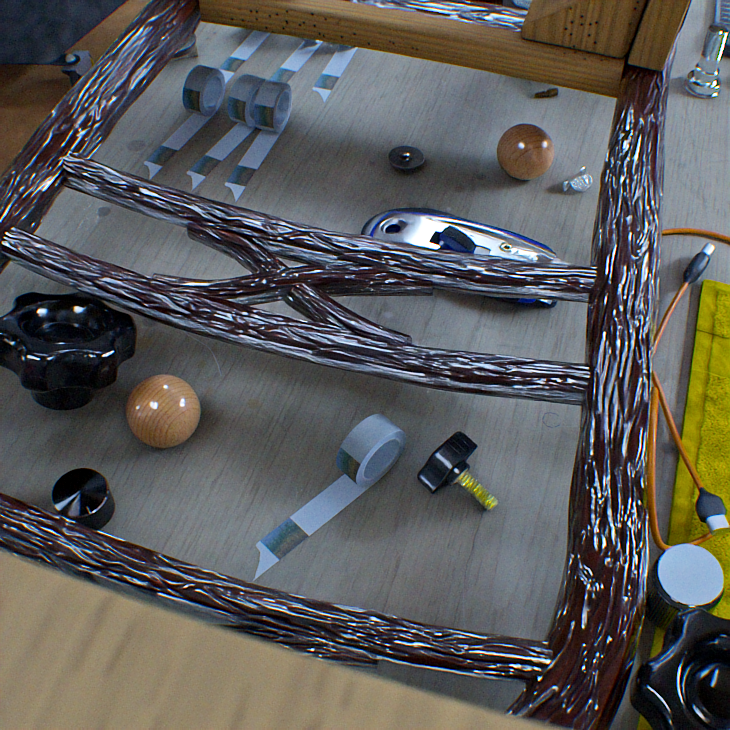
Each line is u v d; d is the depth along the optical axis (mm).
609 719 380
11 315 499
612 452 432
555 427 523
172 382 497
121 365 550
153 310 510
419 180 657
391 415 528
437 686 428
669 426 517
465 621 449
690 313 578
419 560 470
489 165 668
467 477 489
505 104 717
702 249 598
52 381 482
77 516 465
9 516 444
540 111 712
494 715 76
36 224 544
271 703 75
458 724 75
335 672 78
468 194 648
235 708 75
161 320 516
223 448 513
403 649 404
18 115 1625
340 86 730
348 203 641
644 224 500
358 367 490
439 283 515
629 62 579
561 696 380
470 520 485
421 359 479
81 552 437
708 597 421
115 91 580
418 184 654
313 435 519
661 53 566
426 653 402
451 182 656
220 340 512
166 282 511
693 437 513
